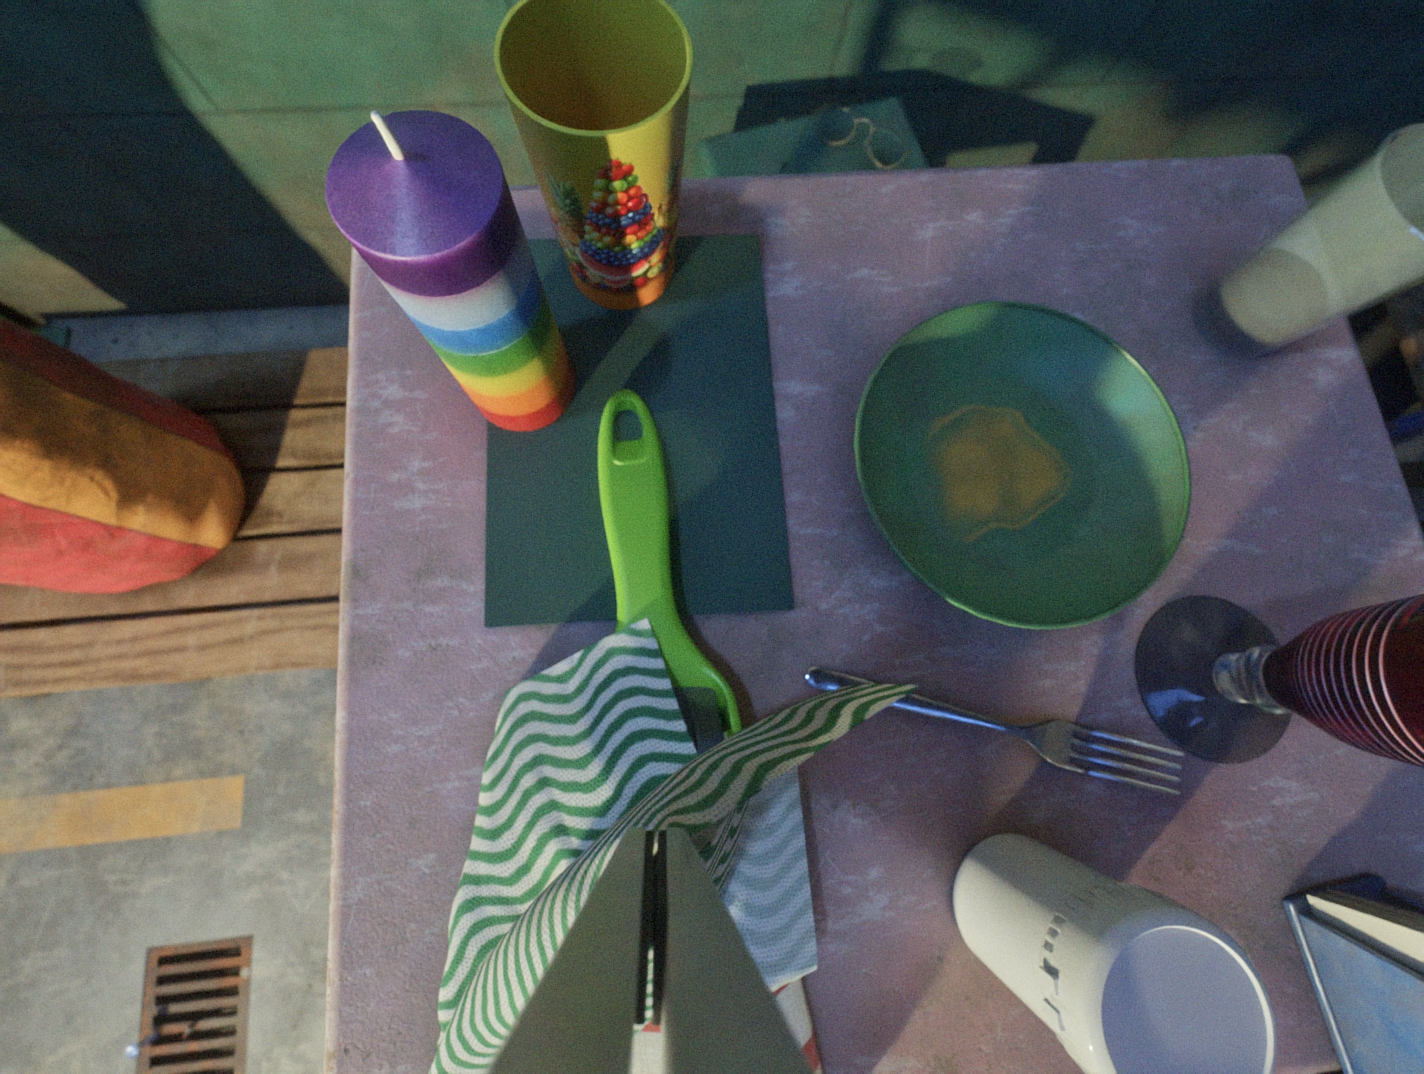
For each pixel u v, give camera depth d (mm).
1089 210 383
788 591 318
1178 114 874
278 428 965
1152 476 327
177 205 867
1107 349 335
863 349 354
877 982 284
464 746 297
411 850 286
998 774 306
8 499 611
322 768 953
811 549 327
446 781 293
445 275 199
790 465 337
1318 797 312
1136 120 878
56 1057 856
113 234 909
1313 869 304
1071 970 205
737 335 349
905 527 318
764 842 265
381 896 281
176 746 950
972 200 381
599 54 267
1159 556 310
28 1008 866
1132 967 198
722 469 331
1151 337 366
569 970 86
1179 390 359
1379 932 265
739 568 320
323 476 952
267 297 1083
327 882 919
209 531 850
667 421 335
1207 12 729
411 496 323
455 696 302
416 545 317
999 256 373
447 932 279
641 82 276
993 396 349
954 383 349
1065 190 386
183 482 797
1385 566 341
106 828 920
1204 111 873
